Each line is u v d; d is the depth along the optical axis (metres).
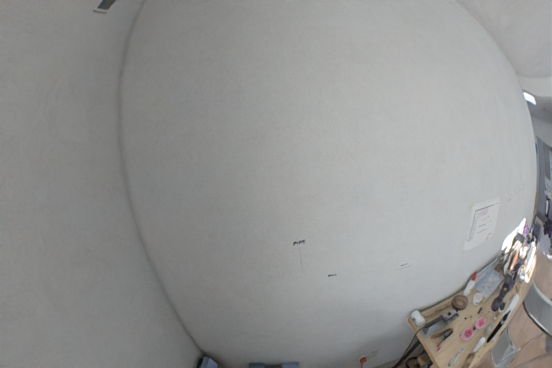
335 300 0.760
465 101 0.578
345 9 0.497
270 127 0.596
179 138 0.590
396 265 0.733
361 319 0.803
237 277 0.715
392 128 0.606
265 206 0.652
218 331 0.797
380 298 0.775
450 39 0.500
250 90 0.566
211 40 0.515
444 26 0.480
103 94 0.431
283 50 0.538
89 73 0.302
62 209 0.261
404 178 0.647
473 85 0.555
